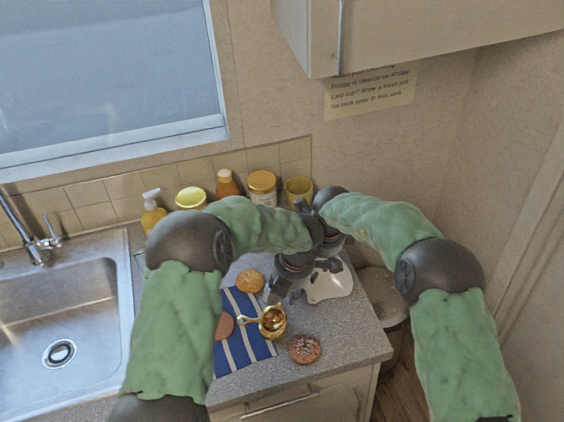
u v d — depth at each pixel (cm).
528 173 134.1
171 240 53.4
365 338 119.7
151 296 51.8
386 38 95.7
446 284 54.9
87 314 147.0
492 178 150.2
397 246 62.4
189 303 51.2
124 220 148.1
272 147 144.8
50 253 141.3
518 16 101.2
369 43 95.4
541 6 101.2
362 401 144.4
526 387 174.0
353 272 133.3
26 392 131.6
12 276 136.2
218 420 125.5
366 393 141.2
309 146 148.6
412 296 56.9
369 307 125.6
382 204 71.6
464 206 169.2
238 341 120.1
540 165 129.0
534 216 133.9
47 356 138.2
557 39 115.0
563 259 140.7
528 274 152.2
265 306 126.8
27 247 133.7
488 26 100.8
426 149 165.4
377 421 195.1
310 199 147.6
